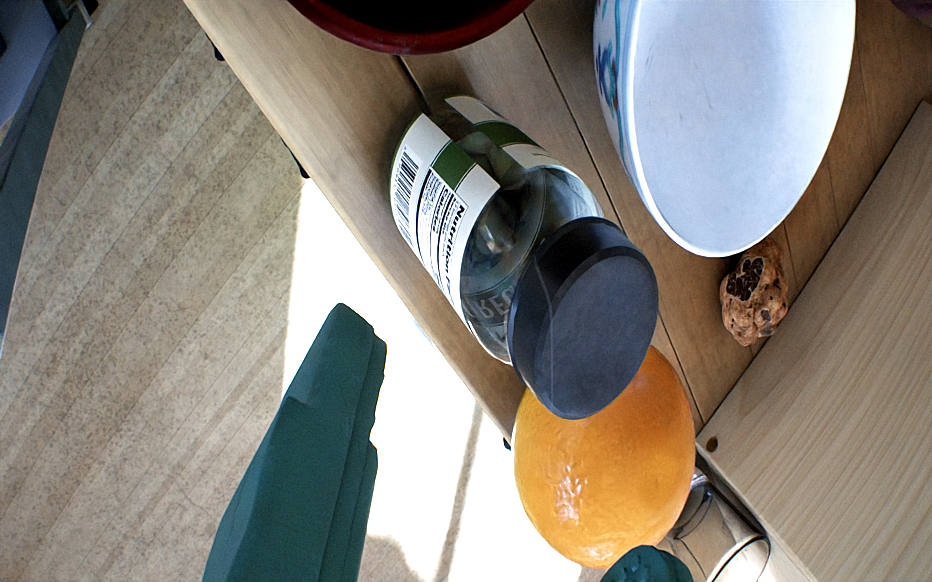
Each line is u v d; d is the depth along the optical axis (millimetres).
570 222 168
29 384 1041
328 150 225
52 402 1076
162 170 1041
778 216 252
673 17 257
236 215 1134
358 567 91
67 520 1168
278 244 1192
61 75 587
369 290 1315
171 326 1146
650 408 246
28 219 374
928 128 378
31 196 394
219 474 1303
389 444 1478
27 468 1089
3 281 306
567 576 1977
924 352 323
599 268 160
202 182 1083
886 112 373
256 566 79
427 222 201
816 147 253
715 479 396
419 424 1496
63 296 1024
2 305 294
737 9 261
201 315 1168
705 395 378
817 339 368
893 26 347
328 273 1261
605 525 245
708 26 264
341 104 221
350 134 226
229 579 76
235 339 1218
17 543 1125
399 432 1478
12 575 1140
